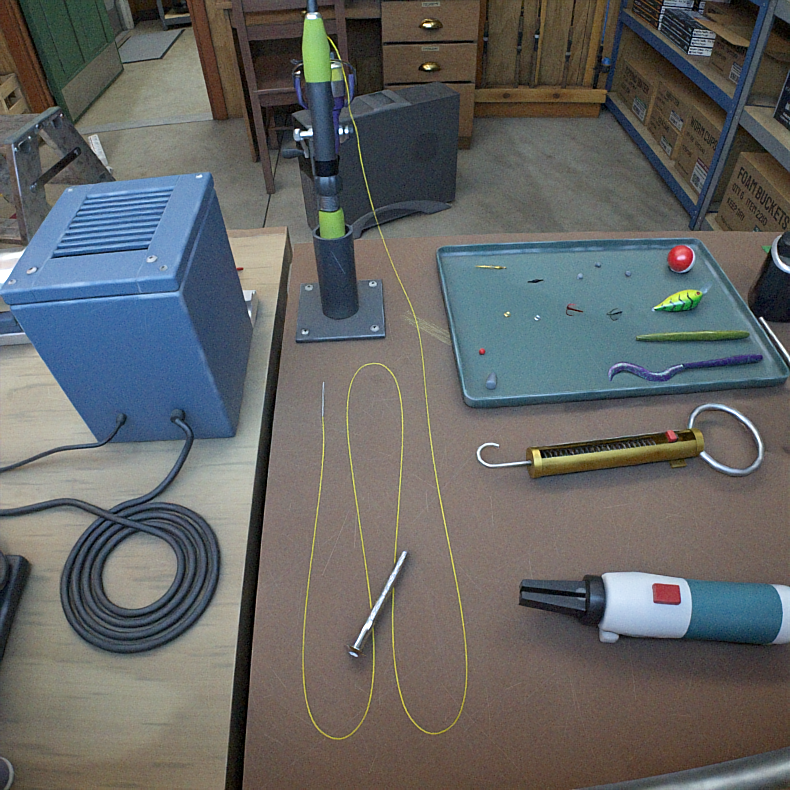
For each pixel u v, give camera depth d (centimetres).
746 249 66.5
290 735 34.0
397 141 203.4
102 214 42.1
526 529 43.2
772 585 35.5
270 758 33.1
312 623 38.9
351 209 214.1
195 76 354.2
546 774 32.0
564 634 37.8
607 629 35.7
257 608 39.6
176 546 42.2
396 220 230.2
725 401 50.8
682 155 231.3
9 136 126.9
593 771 31.9
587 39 278.0
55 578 41.0
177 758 32.9
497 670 36.4
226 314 48.2
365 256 66.3
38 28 267.4
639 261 64.2
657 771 31.5
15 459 48.4
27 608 39.4
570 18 269.7
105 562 42.0
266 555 42.3
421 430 49.7
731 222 200.6
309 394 52.7
